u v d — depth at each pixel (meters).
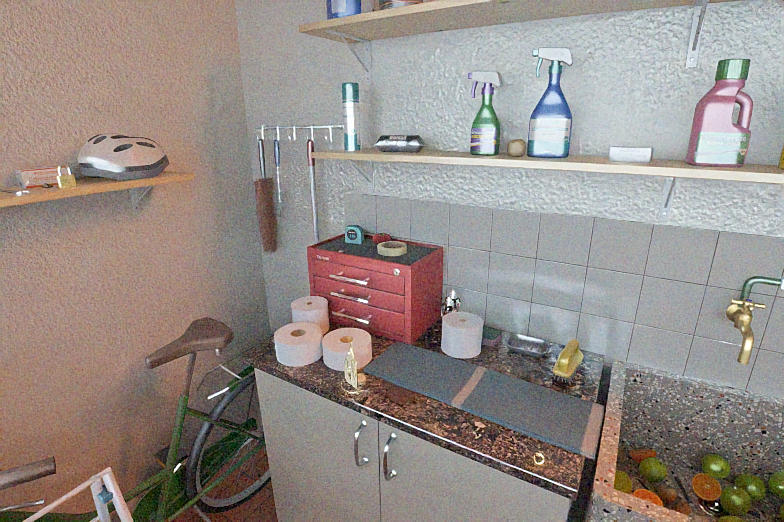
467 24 1.135
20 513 0.937
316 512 1.343
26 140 1.119
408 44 1.291
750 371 1.036
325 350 1.181
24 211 1.142
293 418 1.255
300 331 1.262
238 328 1.907
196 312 1.699
